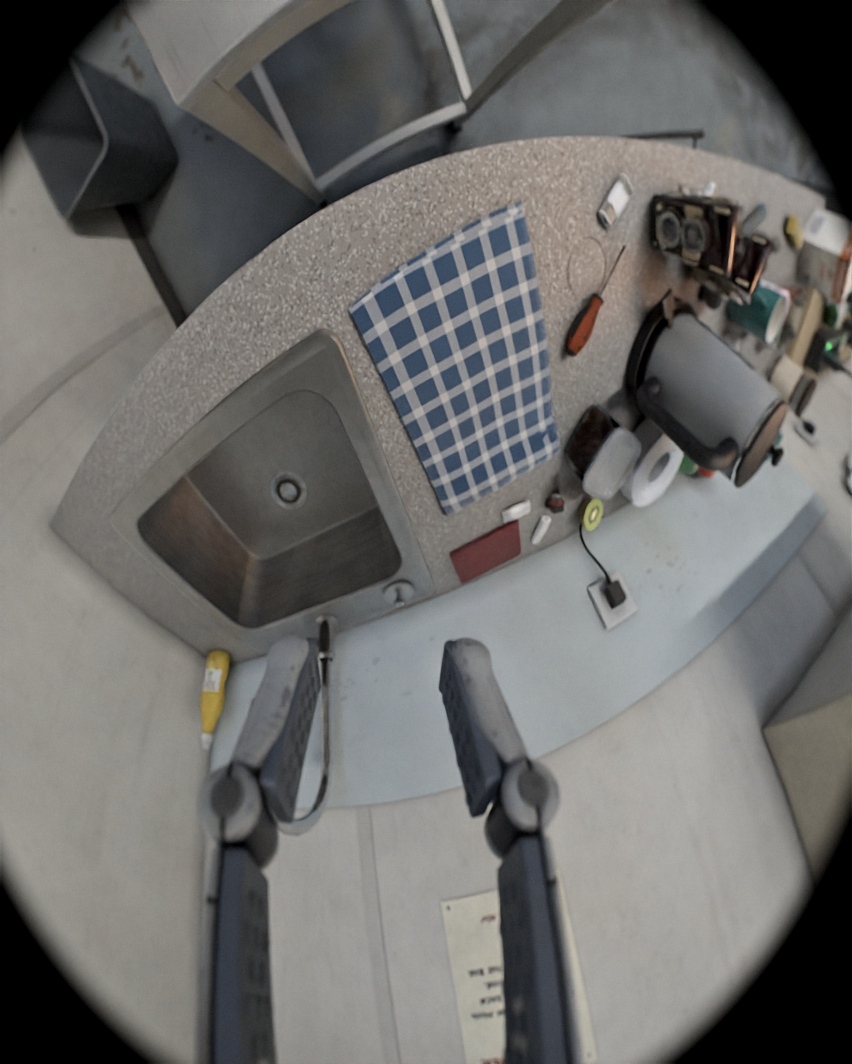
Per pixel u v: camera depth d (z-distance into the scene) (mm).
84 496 283
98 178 249
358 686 563
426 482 417
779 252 172
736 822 167
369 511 657
